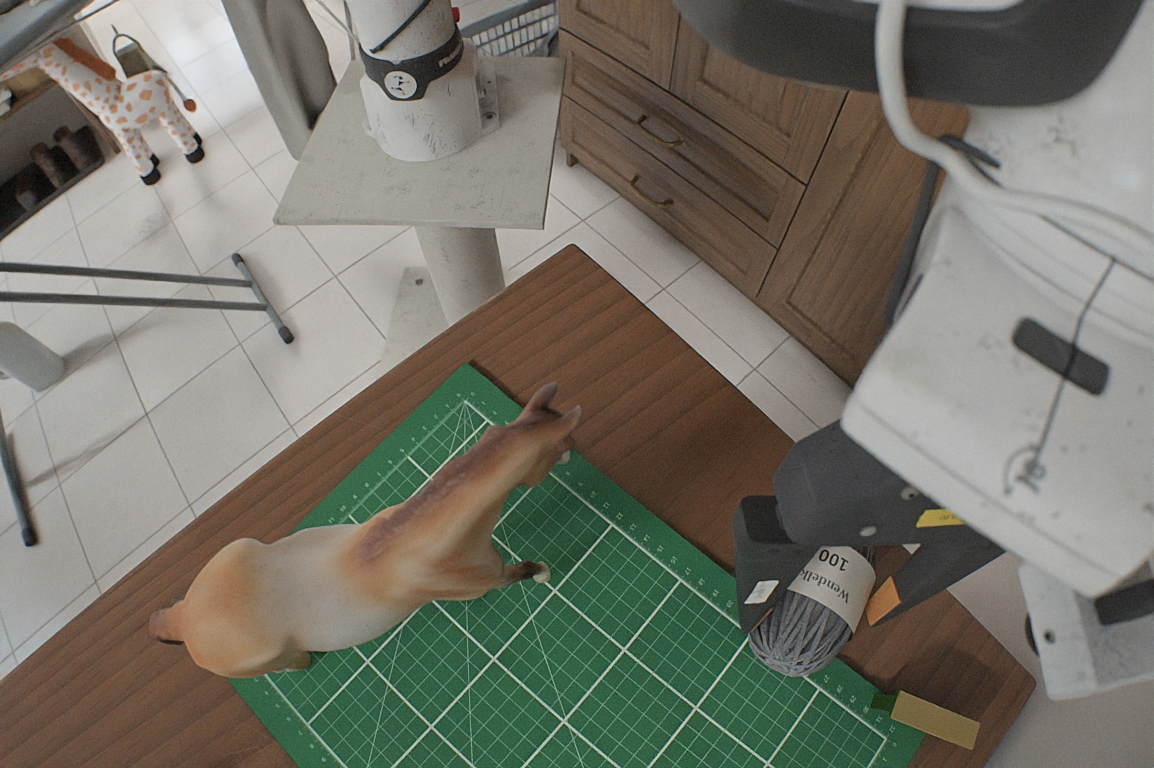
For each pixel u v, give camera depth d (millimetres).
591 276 410
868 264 987
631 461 349
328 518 327
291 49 935
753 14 104
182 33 2091
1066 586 110
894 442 102
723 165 1124
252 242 1512
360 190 668
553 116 727
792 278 1175
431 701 283
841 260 1035
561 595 310
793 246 1114
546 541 323
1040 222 101
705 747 273
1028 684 281
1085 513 80
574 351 382
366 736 273
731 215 1203
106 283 1457
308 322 1389
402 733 274
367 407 363
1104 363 91
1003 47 79
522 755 271
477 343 385
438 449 347
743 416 362
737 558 216
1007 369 95
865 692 283
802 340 1354
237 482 1199
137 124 1456
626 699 285
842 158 887
